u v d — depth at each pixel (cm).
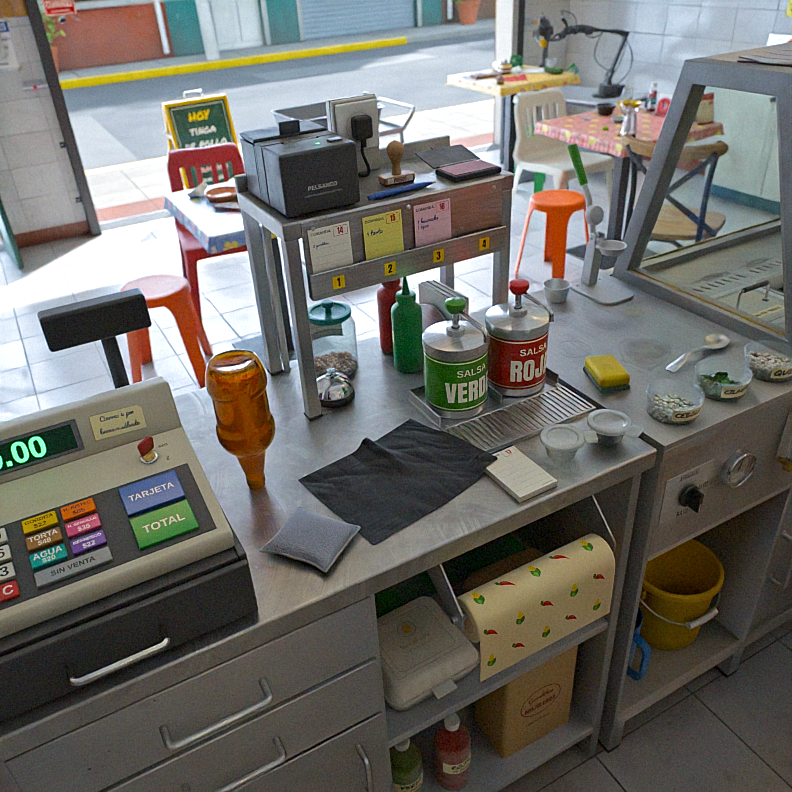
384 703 123.0
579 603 118.5
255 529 112.8
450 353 125.8
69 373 349.3
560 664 155.3
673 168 162.8
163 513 94.4
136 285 320.6
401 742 145.6
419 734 169.0
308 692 109.1
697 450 131.3
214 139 526.7
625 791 167.5
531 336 131.8
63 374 348.8
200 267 455.4
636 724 181.1
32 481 97.5
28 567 88.3
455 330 128.4
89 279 448.9
